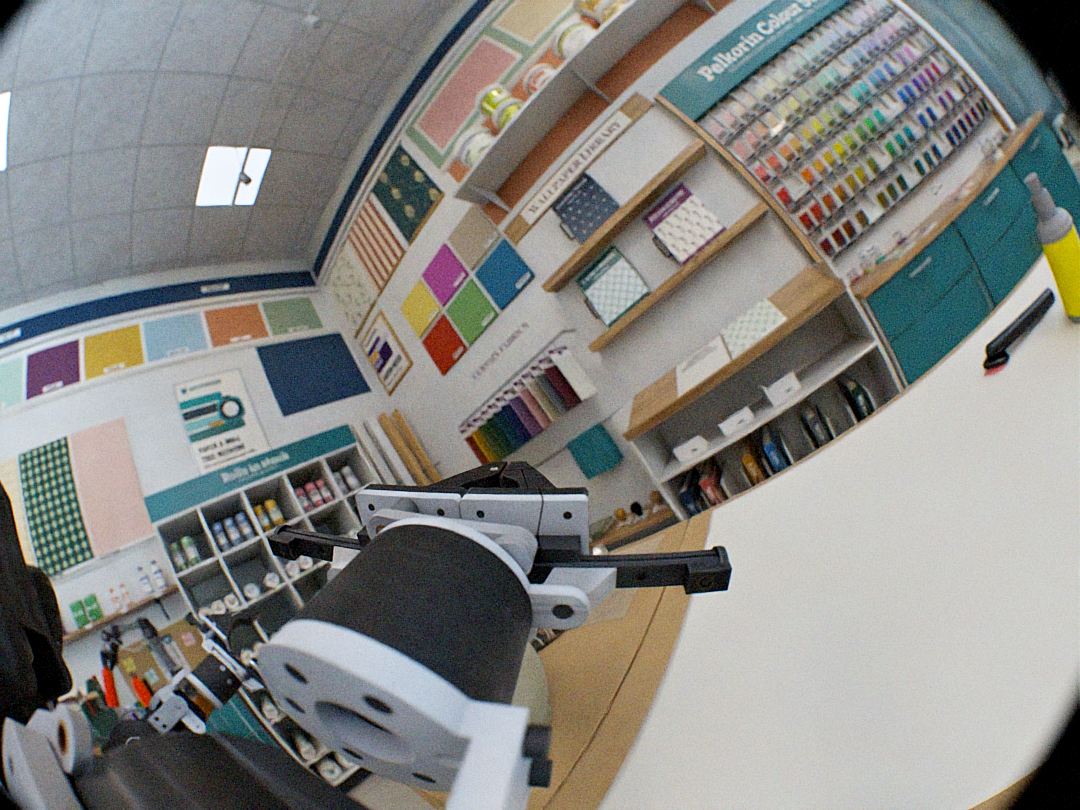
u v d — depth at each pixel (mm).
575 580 101
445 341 2745
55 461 1127
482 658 63
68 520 1080
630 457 2160
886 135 812
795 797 82
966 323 664
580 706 305
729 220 1497
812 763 96
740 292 1576
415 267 2761
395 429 3236
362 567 76
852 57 691
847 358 1102
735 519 471
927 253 720
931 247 698
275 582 1624
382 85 2249
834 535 271
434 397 2998
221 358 2511
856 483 303
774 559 322
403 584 70
